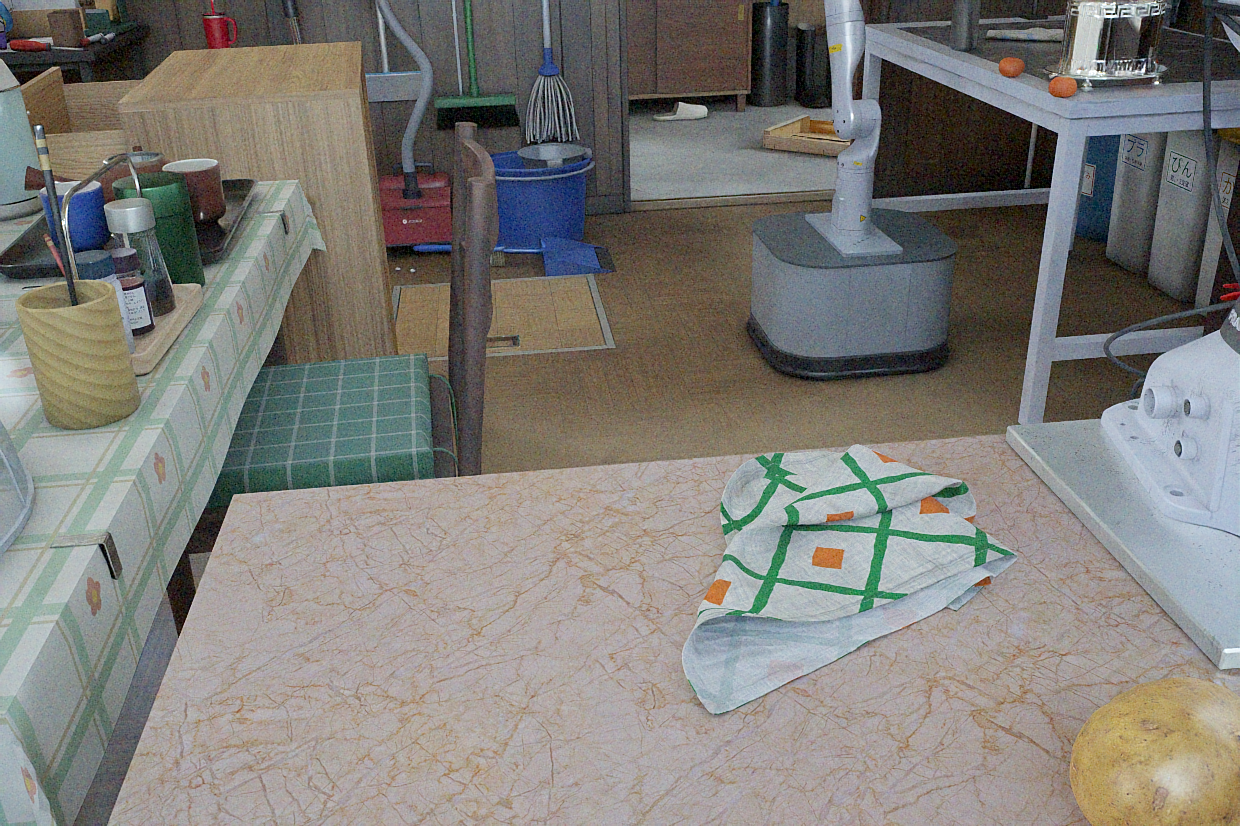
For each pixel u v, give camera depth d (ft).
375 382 5.483
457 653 2.142
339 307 6.658
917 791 1.795
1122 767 1.566
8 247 4.679
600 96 13.349
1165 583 2.206
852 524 2.447
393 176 12.994
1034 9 10.841
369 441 4.915
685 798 1.794
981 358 9.625
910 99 13.795
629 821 1.754
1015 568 2.349
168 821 1.779
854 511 2.424
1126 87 7.592
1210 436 2.401
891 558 2.336
